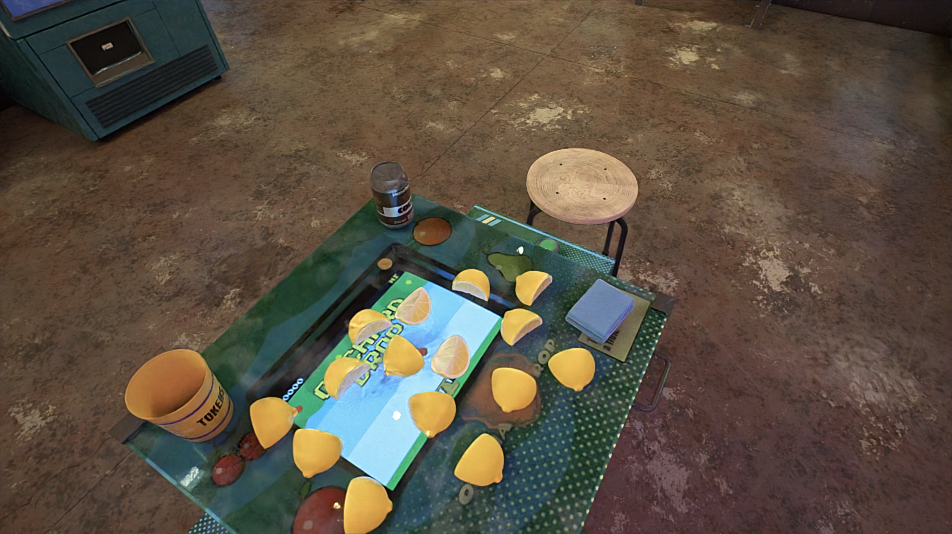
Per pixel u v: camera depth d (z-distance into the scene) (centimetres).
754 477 122.9
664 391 138.5
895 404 135.5
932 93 243.8
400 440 67.7
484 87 250.2
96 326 154.3
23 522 117.1
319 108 238.0
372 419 69.5
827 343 148.6
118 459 126.8
